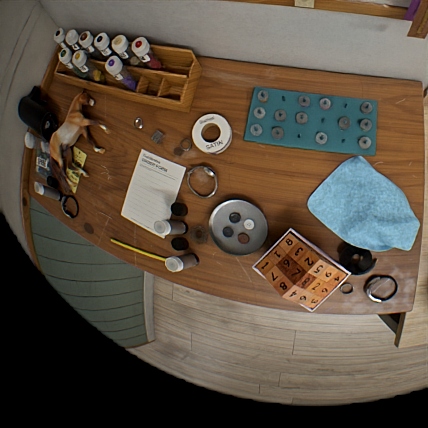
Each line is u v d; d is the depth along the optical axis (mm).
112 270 707
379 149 524
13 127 393
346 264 405
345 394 599
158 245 403
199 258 402
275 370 761
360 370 766
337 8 411
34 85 497
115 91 518
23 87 450
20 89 437
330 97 569
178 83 546
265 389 621
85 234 379
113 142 497
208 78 586
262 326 944
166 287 999
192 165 492
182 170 484
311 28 498
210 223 428
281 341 896
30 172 414
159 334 791
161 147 504
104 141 495
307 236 439
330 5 407
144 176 469
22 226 292
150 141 508
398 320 454
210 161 499
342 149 517
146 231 414
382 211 441
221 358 773
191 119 538
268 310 1001
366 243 421
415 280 391
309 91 580
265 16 483
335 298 378
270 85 584
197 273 385
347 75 601
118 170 469
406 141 532
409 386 575
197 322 907
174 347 752
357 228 430
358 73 611
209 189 472
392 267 408
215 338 862
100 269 631
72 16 539
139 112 537
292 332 934
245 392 555
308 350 868
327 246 430
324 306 369
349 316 994
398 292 380
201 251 410
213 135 525
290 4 414
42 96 520
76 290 403
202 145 497
